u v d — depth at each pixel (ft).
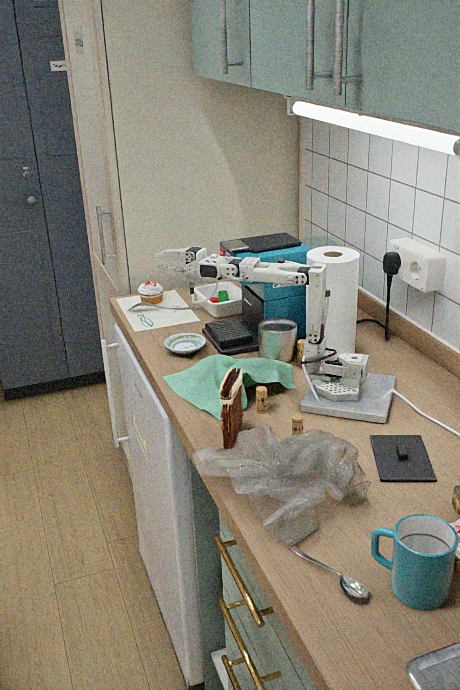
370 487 3.677
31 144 9.224
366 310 5.764
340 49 3.244
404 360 4.992
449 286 4.684
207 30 5.282
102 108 5.809
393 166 5.068
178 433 4.406
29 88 8.954
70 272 10.070
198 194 6.382
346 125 4.292
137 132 5.977
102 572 7.277
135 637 6.499
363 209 5.581
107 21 5.560
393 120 3.718
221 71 5.150
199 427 4.268
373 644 2.766
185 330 5.594
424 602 2.889
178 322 5.743
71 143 9.384
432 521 2.996
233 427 4.024
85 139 7.113
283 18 4.030
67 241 9.880
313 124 6.143
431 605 2.897
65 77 9.042
